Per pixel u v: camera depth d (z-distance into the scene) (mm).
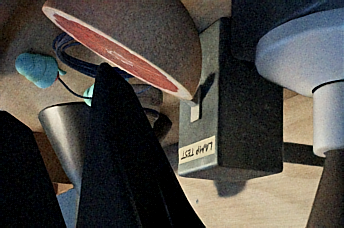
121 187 120
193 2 402
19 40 484
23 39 482
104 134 132
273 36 311
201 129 432
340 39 291
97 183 124
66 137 681
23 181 167
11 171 164
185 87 345
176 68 331
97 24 316
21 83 604
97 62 530
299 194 603
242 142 415
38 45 494
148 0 326
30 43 490
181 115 467
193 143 442
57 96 648
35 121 773
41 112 698
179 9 341
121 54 354
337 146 312
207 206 784
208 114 424
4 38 482
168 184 153
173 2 340
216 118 412
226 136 410
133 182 138
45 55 510
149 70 352
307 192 591
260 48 325
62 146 692
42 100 667
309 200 587
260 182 671
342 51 296
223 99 412
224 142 408
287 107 636
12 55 521
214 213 764
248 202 691
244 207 698
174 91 383
